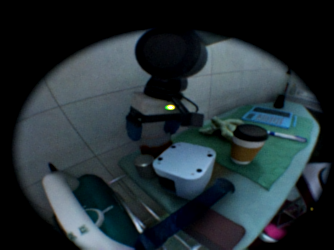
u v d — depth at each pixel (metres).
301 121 0.473
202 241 0.180
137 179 0.302
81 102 0.284
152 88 0.216
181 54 0.152
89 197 0.218
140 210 0.744
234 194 0.249
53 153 0.304
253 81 0.713
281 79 1.011
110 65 0.273
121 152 0.436
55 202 0.140
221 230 0.190
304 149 0.336
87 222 0.129
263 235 0.692
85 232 0.114
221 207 0.229
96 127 0.339
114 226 0.178
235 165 0.311
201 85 0.484
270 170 0.287
